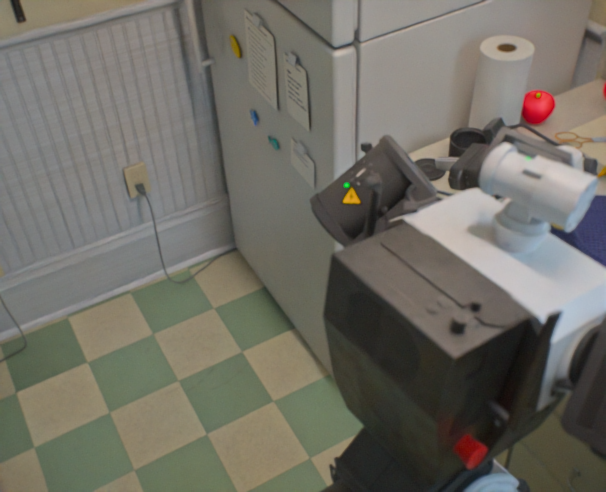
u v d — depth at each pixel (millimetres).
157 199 2628
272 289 2624
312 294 2266
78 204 2486
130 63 2280
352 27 1569
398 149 1025
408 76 1727
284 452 2256
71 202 2472
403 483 1044
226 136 2453
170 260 2811
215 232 2837
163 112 2433
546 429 1699
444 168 1553
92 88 2267
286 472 2209
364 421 1035
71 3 2100
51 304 2662
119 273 2728
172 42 2305
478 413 888
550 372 849
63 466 2265
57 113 2264
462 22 1711
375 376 905
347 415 2338
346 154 1778
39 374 2517
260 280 2780
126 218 2613
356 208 1042
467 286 853
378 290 839
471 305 823
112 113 2348
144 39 2256
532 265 893
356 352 915
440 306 826
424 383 820
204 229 2801
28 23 2077
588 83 1970
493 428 931
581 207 857
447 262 885
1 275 2482
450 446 890
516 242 903
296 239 2214
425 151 1798
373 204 936
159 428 2339
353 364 948
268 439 2290
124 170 2468
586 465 1618
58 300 2667
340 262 876
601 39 1949
